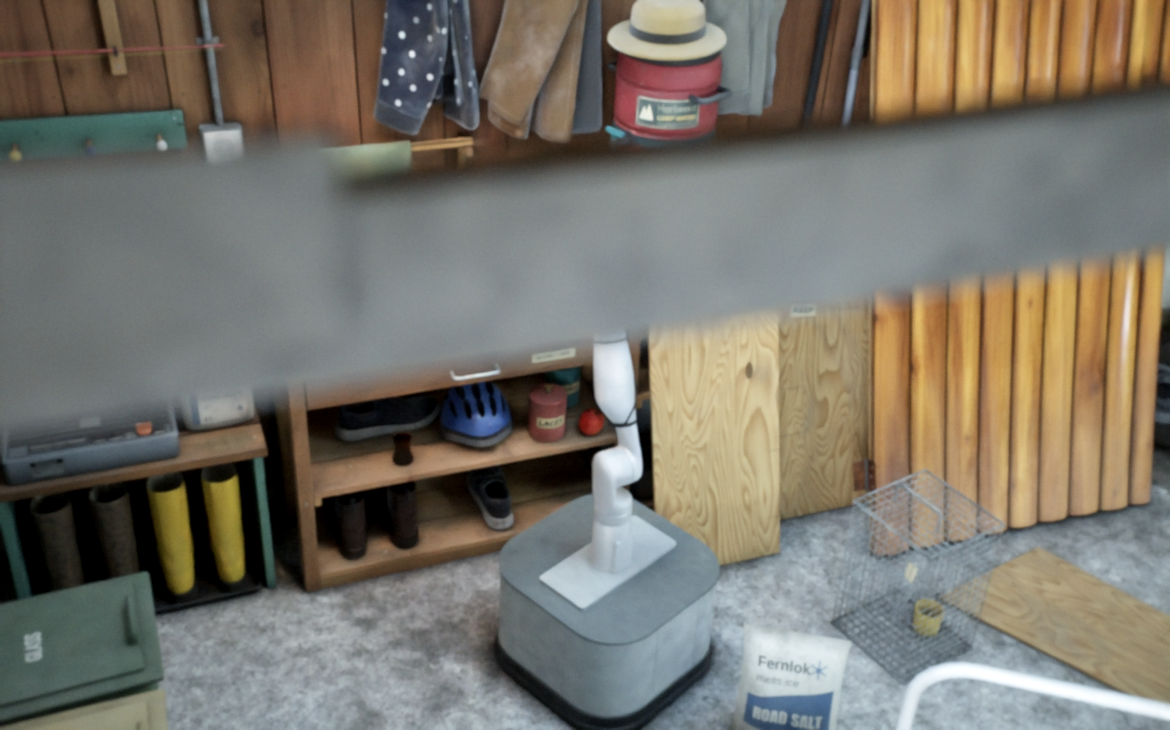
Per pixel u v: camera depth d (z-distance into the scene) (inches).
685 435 137.03
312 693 125.78
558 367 133.33
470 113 127.72
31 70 116.37
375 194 11.50
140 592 106.79
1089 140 14.00
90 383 11.16
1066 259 14.82
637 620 118.81
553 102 128.38
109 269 10.68
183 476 143.12
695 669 127.63
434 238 11.87
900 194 13.51
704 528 141.10
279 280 11.24
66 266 10.55
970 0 131.70
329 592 137.57
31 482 122.47
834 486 151.94
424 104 124.59
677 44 121.20
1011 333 143.85
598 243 12.52
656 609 120.13
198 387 11.86
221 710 123.84
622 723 121.95
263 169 10.67
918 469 143.91
